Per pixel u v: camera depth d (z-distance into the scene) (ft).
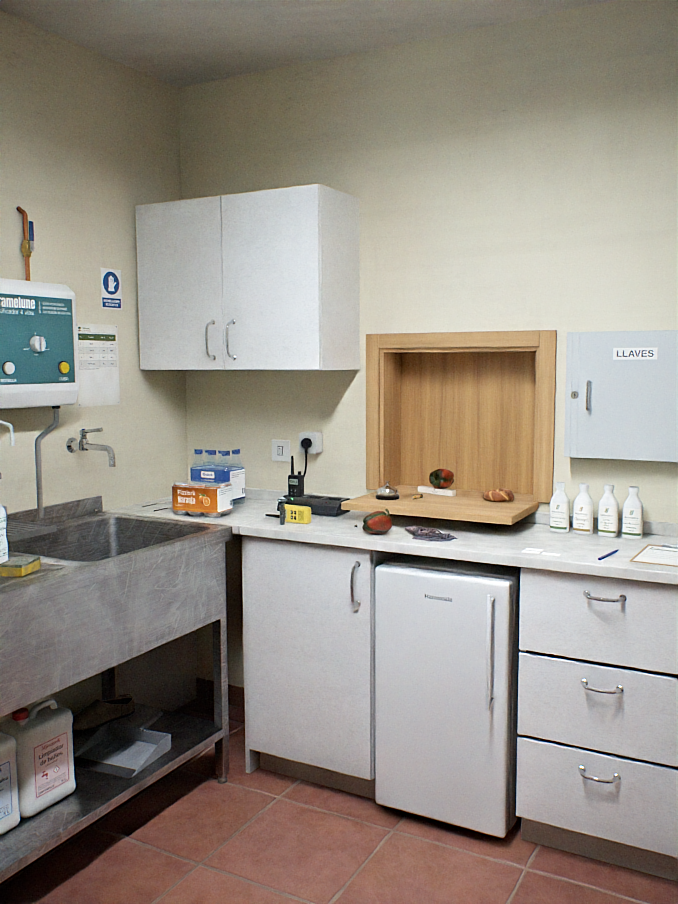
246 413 11.086
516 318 9.245
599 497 9.003
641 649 7.416
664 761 7.415
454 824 8.380
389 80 9.684
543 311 9.096
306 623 9.080
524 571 7.859
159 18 8.854
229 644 11.594
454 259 9.519
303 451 10.529
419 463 10.530
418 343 9.777
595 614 7.580
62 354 8.999
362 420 10.275
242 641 11.481
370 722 8.825
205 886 7.644
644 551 7.888
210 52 9.833
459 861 8.011
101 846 8.284
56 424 9.139
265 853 8.153
